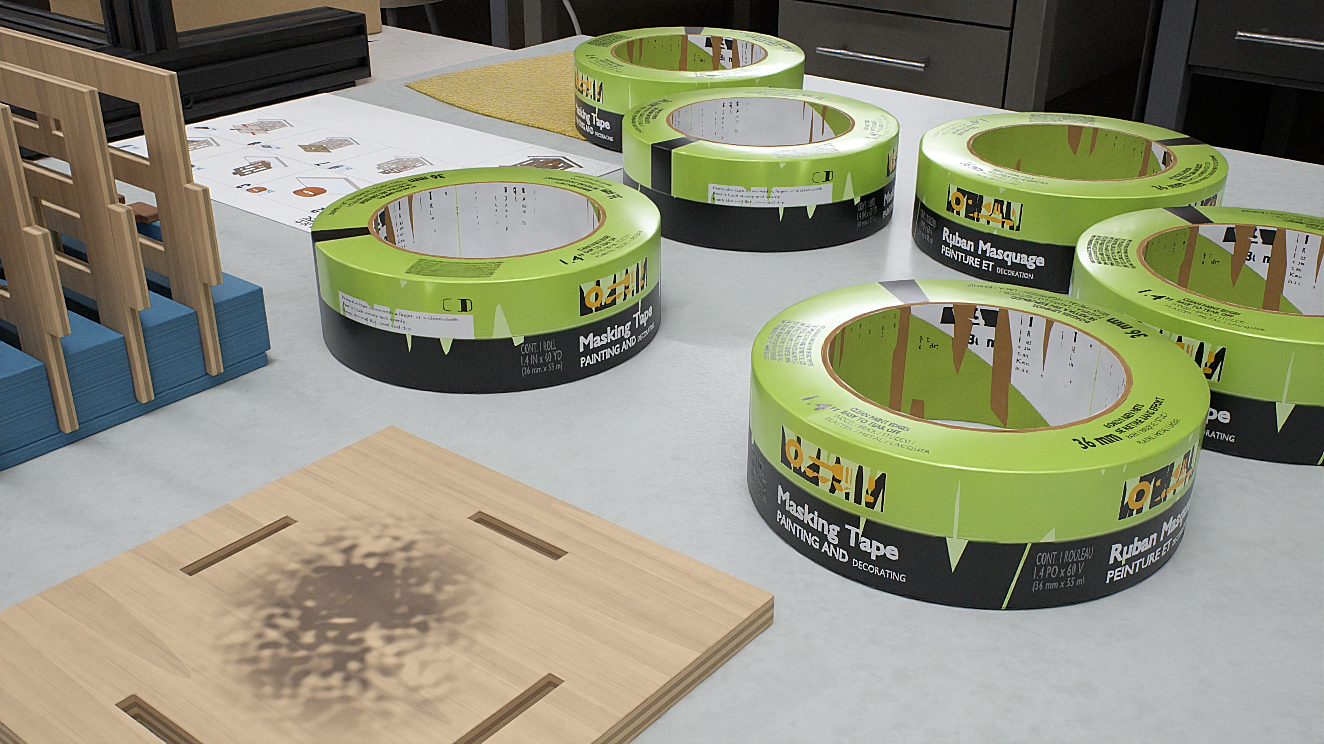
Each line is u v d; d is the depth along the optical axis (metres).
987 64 1.747
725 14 2.853
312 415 0.402
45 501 0.357
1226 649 0.302
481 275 0.403
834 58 1.888
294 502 0.342
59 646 0.288
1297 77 1.587
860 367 0.383
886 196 0.549
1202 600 0.319
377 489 0.348
